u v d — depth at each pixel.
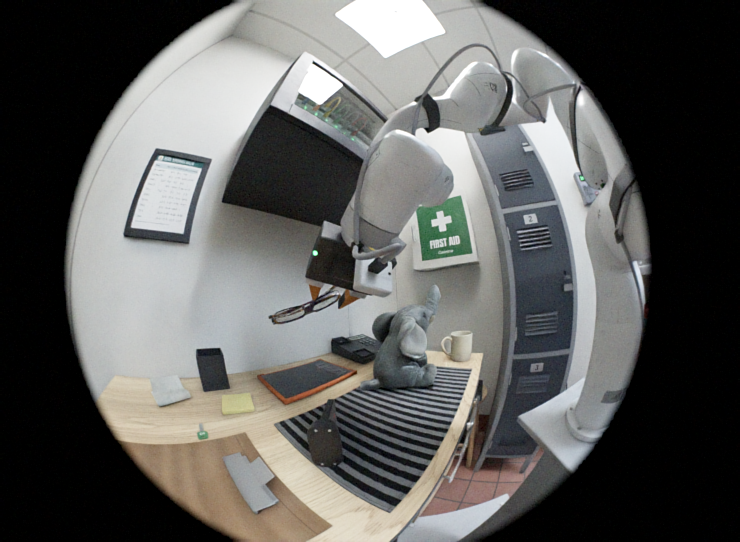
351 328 0.866
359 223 0.194
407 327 0.379
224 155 0.452
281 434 0.212
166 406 0.148
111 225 0.139
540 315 0.397
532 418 0.115
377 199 0.173
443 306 1.014
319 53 0.647
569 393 0.101
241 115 0.476
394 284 1.230
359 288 0.165
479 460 0.383
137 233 0.222
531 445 0.240
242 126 0.491
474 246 0.801
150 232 0.260
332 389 0.410
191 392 0.245
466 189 0.933
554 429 0.064
